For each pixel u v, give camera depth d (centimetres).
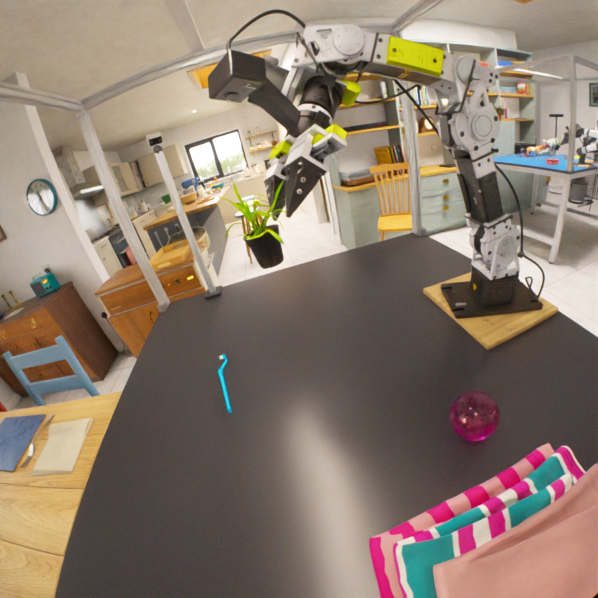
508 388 32.5
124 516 27.7
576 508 14.5
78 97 187.2
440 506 22.0
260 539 24.3
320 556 21.5
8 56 80.7
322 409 40.0
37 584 19.0
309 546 22.8
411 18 47.8
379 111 244.9
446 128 33.0
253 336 61.5
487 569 13.9
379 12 183.7
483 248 41.6
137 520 27.2
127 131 386.9
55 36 92.1
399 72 30.0
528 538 14.8
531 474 19.7
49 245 162.7
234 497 29.7
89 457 45.3
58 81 142.0
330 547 22.2
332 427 36.7
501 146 233.5
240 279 295.4
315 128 25.9
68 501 35.3
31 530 28.2
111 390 173.3
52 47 100.0
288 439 36.5
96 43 122.5
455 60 25.9
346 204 252.4
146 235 475.5
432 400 35.8
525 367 34.2
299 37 25.5
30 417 58.1
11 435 51.5
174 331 71.8
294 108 29.4
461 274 62.2
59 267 172.7
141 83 54.6
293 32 54.4
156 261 164.1
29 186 135.8
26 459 44.3
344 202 256.7
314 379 46.0
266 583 19.6
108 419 55.3
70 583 17.4
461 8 165.1
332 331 56.5
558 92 257.6
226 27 171.3
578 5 98.5
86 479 40.2
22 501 33.7
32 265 166.0
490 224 37.5
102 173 63.6
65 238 163.7
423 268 69.5
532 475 19.5
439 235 274.6
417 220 88.0
